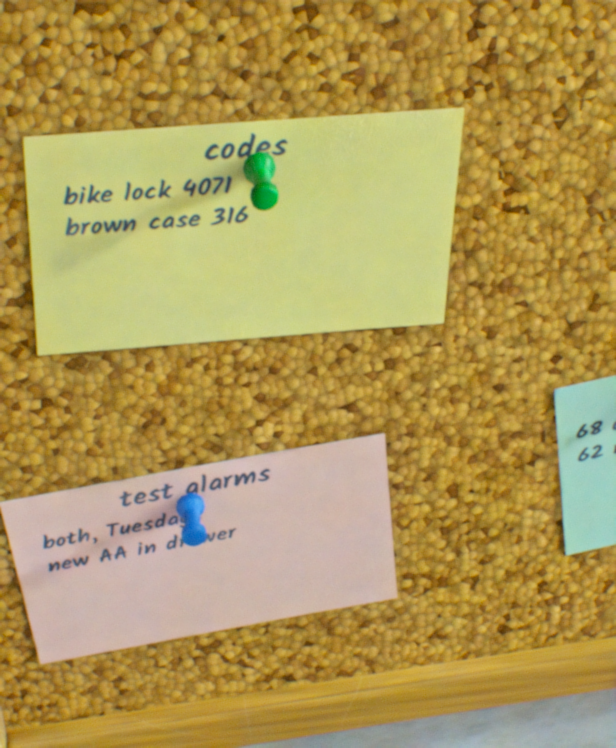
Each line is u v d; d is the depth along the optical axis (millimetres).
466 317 674
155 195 622
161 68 595
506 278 666
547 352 689
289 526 722
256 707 774
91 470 691
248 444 695
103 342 655
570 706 836
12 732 769
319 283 654
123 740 772
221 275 646
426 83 612
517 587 762
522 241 657
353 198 635
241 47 594
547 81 619
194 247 637
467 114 622
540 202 648
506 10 600
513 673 783
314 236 642
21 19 577
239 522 717
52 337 651
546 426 711
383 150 624
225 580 735
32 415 672
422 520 732
